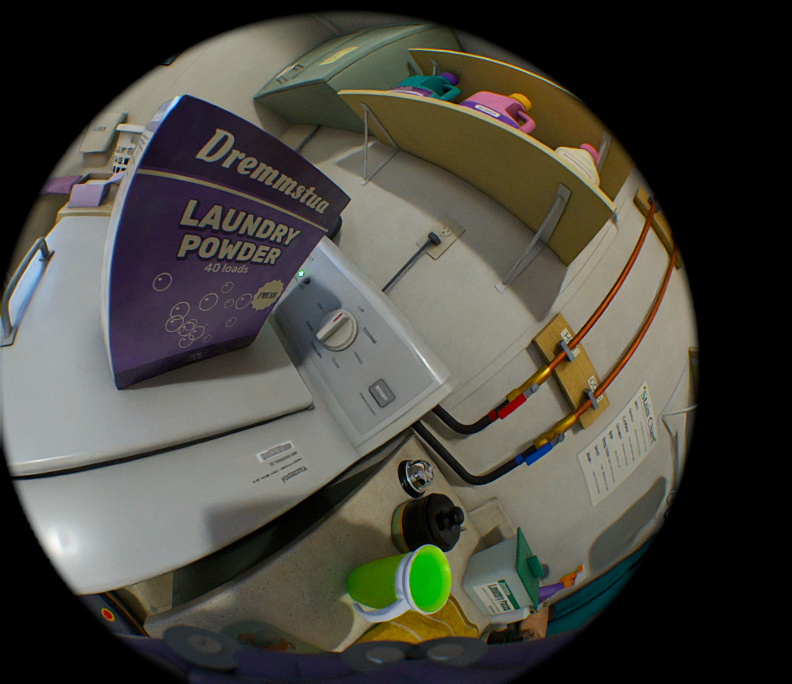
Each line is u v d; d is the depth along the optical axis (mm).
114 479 98
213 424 192
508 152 169
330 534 225
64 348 86
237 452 212
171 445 156
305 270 403
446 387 293
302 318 395
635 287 152
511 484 389
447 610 189
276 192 123
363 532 253
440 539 227
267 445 244
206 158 65
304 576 166
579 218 147
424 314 495
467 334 444
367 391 339
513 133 120
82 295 120
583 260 248
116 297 82
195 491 153
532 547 324
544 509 325
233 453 208
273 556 179
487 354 422
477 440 443
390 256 525
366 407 338
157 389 165
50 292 71
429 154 370
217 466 186
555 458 325
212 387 216
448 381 297
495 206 353
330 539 220
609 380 208
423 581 146
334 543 218
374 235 543
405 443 475
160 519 111
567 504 285
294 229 173
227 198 100
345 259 397
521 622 146
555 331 300
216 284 157
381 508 304
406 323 353
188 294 140
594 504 225
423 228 466
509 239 354
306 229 185
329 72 196
